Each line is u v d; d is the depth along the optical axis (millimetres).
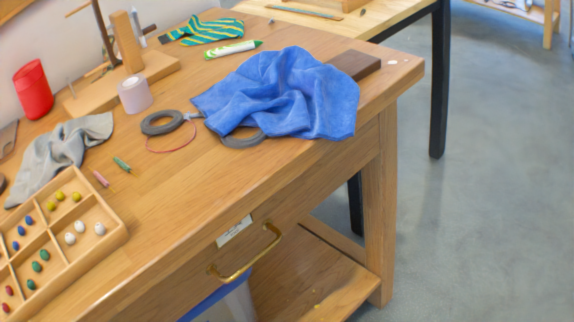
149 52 868
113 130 676
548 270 1120
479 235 1300
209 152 584
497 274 1167
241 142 580
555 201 1330
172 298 552
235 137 602
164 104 713
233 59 806
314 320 991
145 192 538
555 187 1381
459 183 1499
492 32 2446
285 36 855
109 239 451
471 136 1693
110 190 552
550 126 1656
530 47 2248
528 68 2059
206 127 634
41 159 634
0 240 489
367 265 1075
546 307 1018
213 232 495
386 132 787
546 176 1435
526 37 2359
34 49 784
